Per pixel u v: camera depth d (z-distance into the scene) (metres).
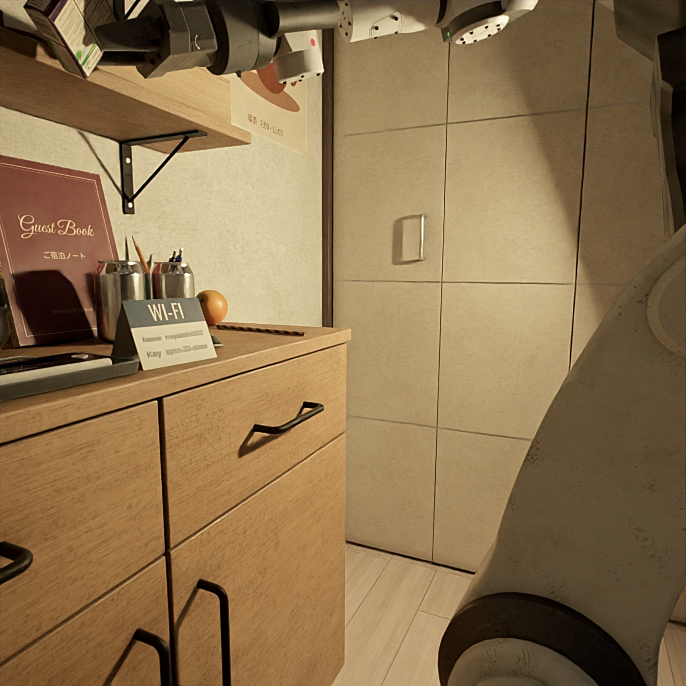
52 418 0.391
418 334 1.486
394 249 1.484
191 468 0.547
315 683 0.873
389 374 1.541
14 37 0.504
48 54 0.537
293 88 1.346
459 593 1.426
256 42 0.604
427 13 0.686
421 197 1.431
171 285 0.768
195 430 0.549
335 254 1.565
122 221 0.874
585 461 0.321
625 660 0.318
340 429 0.900
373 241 1.508
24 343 0.651
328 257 1.551
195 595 0.566
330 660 0.927
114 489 0.454
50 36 0.481
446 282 1.432
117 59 0.565
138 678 0.495
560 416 0.312
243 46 0.596
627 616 0.323
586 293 1.286
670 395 0.271
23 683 0.386
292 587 0.774
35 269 0.682
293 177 1.378
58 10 0.459
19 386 0.394
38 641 0.397
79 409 0.412
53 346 0.673
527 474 0.343
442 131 1.384
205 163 1.055
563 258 1.298
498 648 0.328
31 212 0.692
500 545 0.359
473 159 1.359
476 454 1.459
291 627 0.780
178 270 0.772
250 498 0.655
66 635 0.418
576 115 1.245
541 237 1.314
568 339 1.318
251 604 0.672
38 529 0.390
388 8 0.667
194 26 0.552
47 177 0.723
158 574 0.511
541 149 1.287
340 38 1.470
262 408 0.666
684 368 0.267
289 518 0.752
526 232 1.327
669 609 0.311
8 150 0.692
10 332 0.650
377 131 1.460
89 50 0.518
